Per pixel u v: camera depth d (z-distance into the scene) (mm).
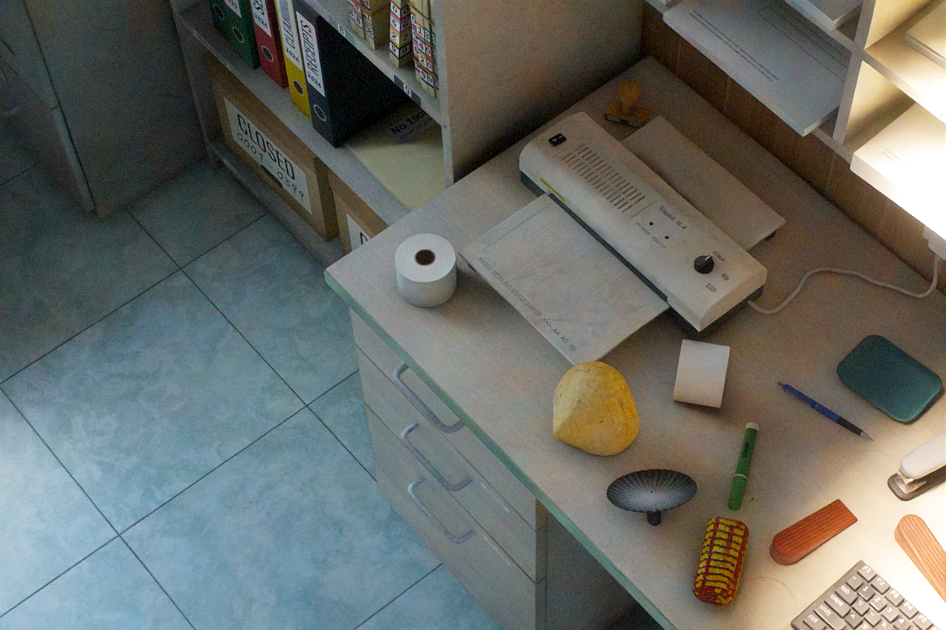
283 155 3127
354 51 2740
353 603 2912
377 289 2357
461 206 2432
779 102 1774
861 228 2393
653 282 2290
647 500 2134
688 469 2190
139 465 3071
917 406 2227
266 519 3004
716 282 2252
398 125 2886
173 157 3386
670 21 1846
